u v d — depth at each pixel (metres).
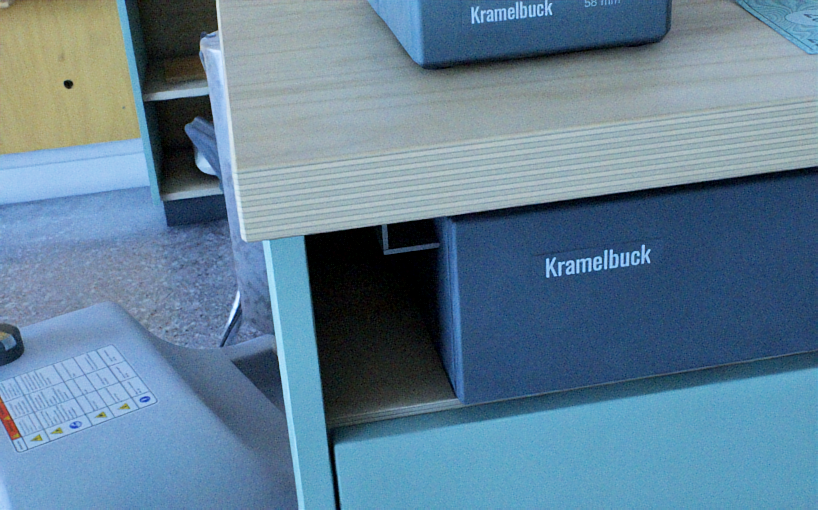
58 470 1.229
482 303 0.536
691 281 0.552
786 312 0.571
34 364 1.418
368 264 0.733
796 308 0.571
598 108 0.490
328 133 0.484
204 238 2.643
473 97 0.518
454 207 0.476
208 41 1.483
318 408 0.542
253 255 1.565
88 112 2.831
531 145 0.470
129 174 2.974
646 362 0.569
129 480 1.257
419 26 0.544
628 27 0.561
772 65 0.531
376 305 0.679
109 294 2.399
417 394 0.583
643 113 0.479
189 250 2.584
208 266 2.496
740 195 0.536
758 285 0.561
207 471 1.307
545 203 0.528
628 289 0.548
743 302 0.564
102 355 1.428
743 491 0.616
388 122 0.492
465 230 0.517
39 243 2.685
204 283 2.416
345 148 0.464
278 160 0.457
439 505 0.582
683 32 0.600
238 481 1.337
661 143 0.481
